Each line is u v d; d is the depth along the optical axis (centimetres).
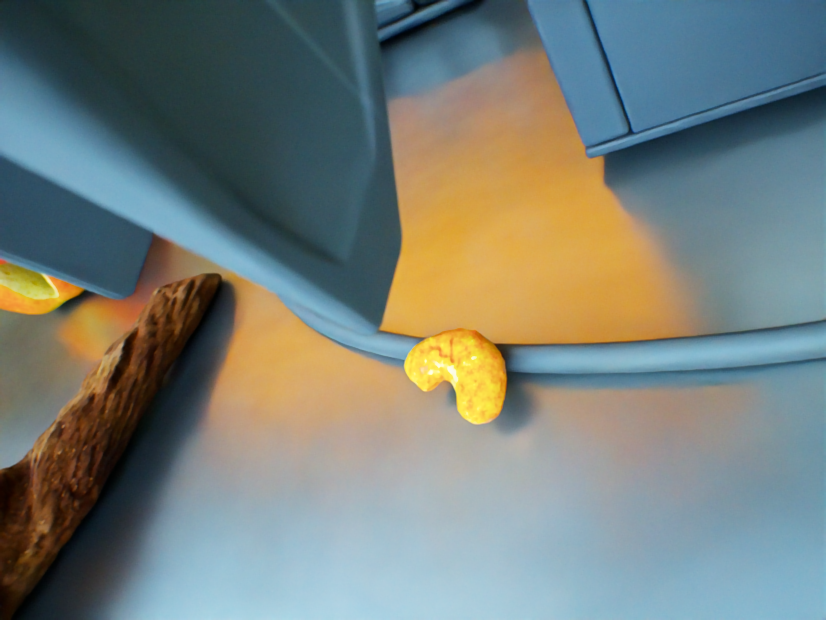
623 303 14.3
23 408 25.3
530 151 20.1
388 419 15.3
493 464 13.1
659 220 15.4
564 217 17.2
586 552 11.0
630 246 15.3
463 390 13.0
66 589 16.9
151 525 17.0
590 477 11.9
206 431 18.5
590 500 11.6
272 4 5.6
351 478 14.7
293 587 13.5
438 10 30.3
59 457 17.8
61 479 17.6
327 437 15.9
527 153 20.1
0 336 31.9
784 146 15.1
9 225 8.8
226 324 22.0
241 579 14.3
